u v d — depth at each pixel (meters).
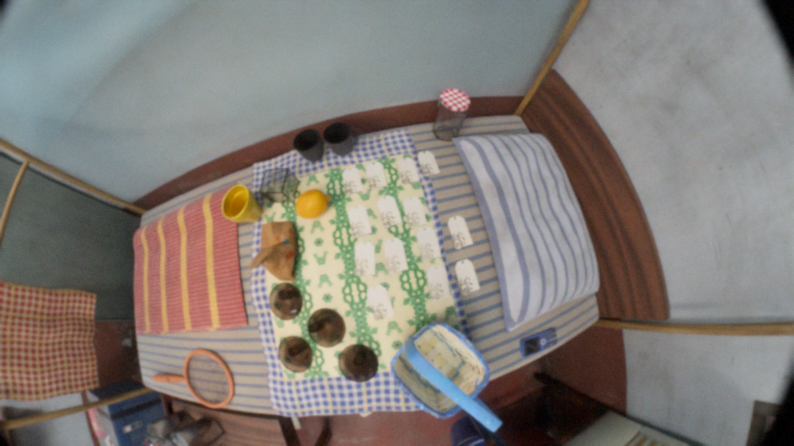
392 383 0.415
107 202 0.500
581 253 0.389
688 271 0.174
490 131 0.627
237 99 0.441
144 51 0.198
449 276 0.491
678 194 0.197
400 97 0.601
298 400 0.401
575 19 0.278
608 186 0.379
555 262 0.388
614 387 0.338
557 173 0.462
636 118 0.264
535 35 0.389
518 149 0.489
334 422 0.760
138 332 0.433
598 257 0.443
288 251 0.475
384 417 0.767
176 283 0.499
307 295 0.490
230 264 0.516
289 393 0.407
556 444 0.315
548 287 0.375
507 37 0.407
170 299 0.480
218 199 0.559
